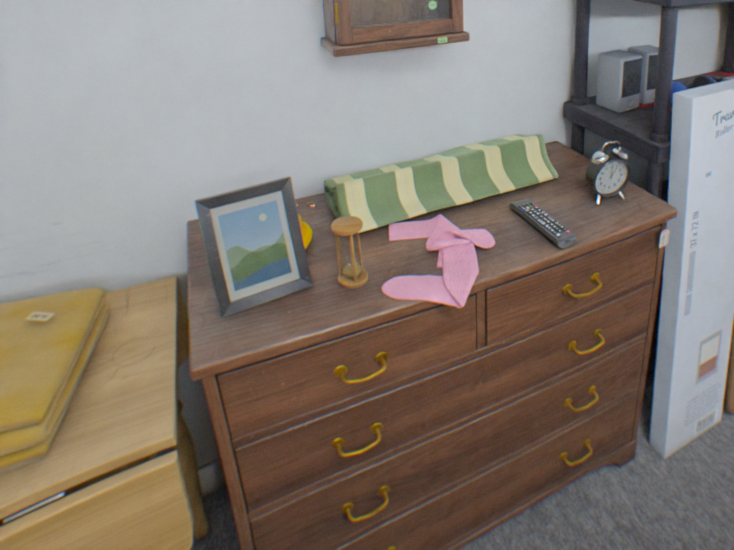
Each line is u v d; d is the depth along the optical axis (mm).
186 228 1177
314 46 1237
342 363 893
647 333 1314
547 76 1584
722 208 1351
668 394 1390
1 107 953
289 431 870
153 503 736
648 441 1493
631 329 1274
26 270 1030
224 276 861
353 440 941
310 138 1280
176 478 745
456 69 1433
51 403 737
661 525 1260
